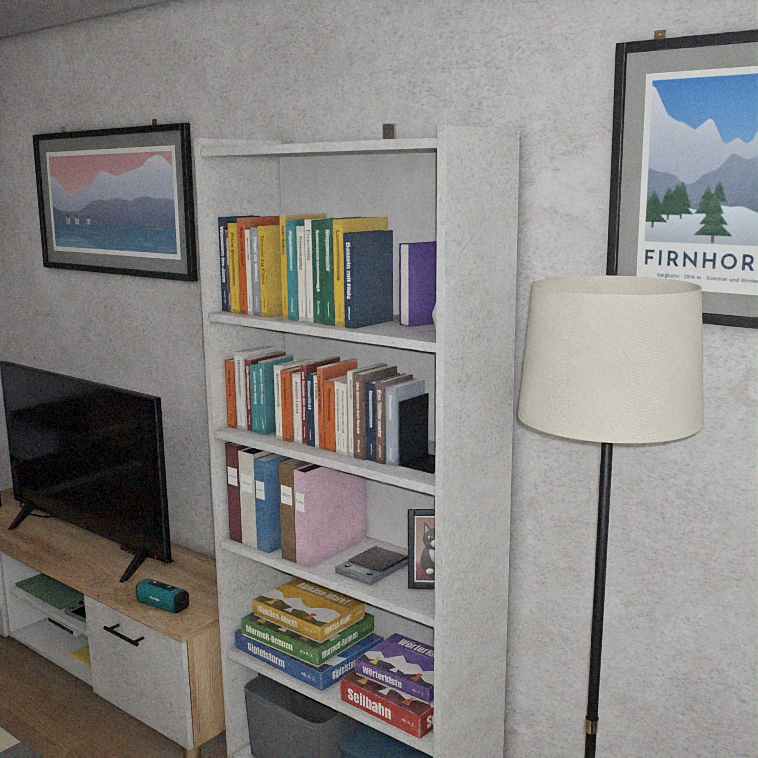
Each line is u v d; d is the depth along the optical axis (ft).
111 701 9.557
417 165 7.344
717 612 6.463
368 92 7.639
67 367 11.480
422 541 7.350
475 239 6.447
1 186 11.748
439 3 7.038
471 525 6.937
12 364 10.922
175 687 8.701
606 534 5.626
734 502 6.242
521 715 7.780
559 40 6.458
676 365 4.942
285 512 7.839
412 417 7.136
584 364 4.960
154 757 9.229
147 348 10.303
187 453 10.171
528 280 6.978
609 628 7.064
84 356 11.179
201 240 7.772
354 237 6.859
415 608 7.025
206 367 8.035
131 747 9.394
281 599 8.510
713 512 6.352
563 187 6.648
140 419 9.369
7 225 11.821
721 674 6.526
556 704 7.521
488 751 7.676
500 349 6.923
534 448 7.215
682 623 6.655
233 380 8.089
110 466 9.899
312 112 8.080
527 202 6.862
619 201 6.329
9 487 13.096
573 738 7.471
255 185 8.129
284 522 7.871
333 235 6.982
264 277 7.553
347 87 7.774
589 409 4.976
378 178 7.625
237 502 8.239
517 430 7.289
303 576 7.722
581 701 7.355
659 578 6.712
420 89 7.298
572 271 6.724
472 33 6.900
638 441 4.946
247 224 7.623
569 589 7.239
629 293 5.766
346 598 8.520
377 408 7.059
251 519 8.154
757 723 6.412
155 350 10.211
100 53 9.903
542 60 6.571
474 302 6.546
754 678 6.369
